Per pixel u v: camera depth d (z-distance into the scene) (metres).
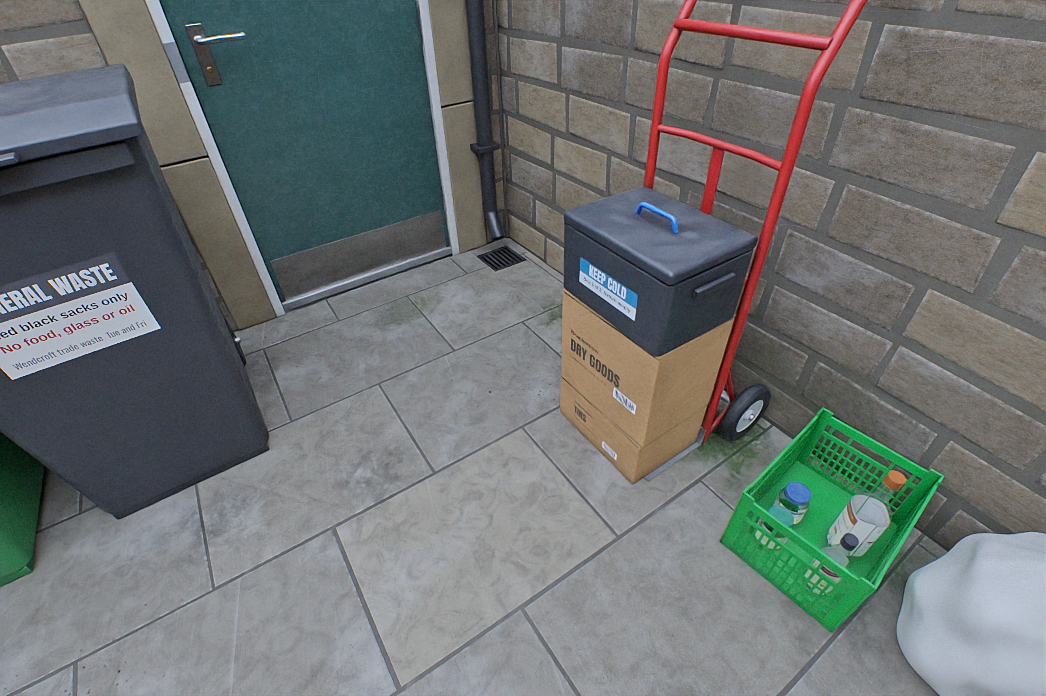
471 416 1.636
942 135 0.918
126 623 1.149
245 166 1.755
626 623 1.126
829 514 1.307
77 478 1.222
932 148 0.939
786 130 1.170
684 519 1.322
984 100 0.845
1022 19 0.765
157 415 1.257
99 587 1.218
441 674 1.056
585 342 1.319
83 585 1.222
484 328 2.000
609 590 1.185
